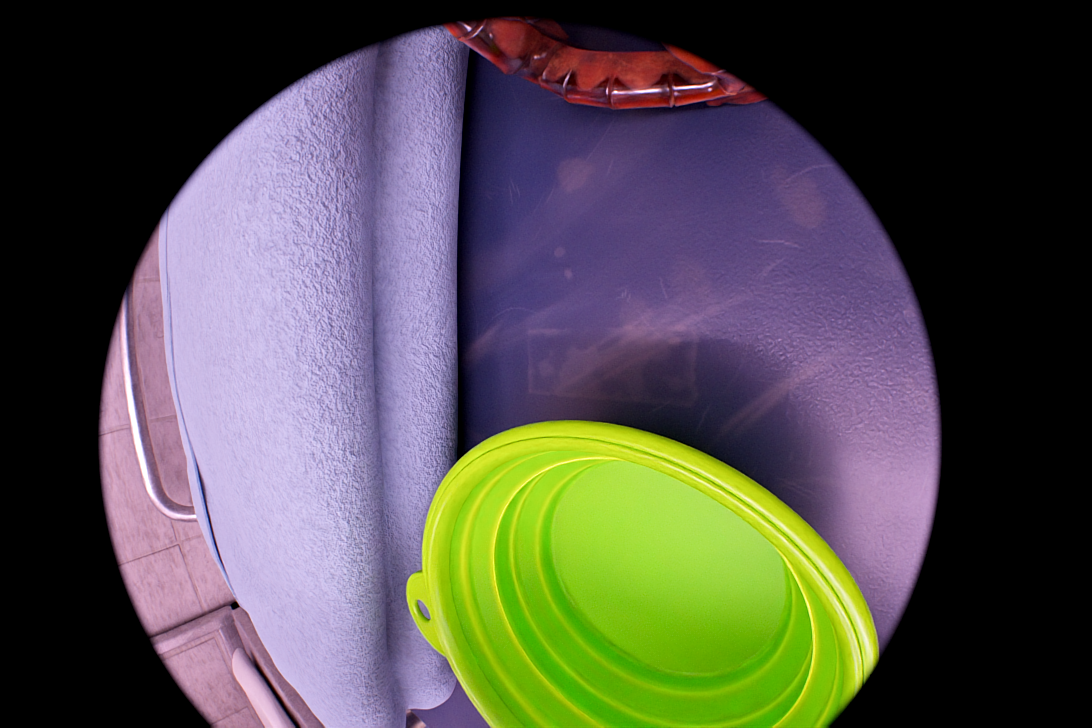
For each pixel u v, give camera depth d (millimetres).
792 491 99
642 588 132
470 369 164
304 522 119
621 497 129
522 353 145
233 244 96
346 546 127
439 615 126
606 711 127
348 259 104
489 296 149
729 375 102
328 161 91
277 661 197
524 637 141
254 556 151
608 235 114
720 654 118
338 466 118
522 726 122
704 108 86
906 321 72
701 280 101
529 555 149
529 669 135
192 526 529
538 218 127
